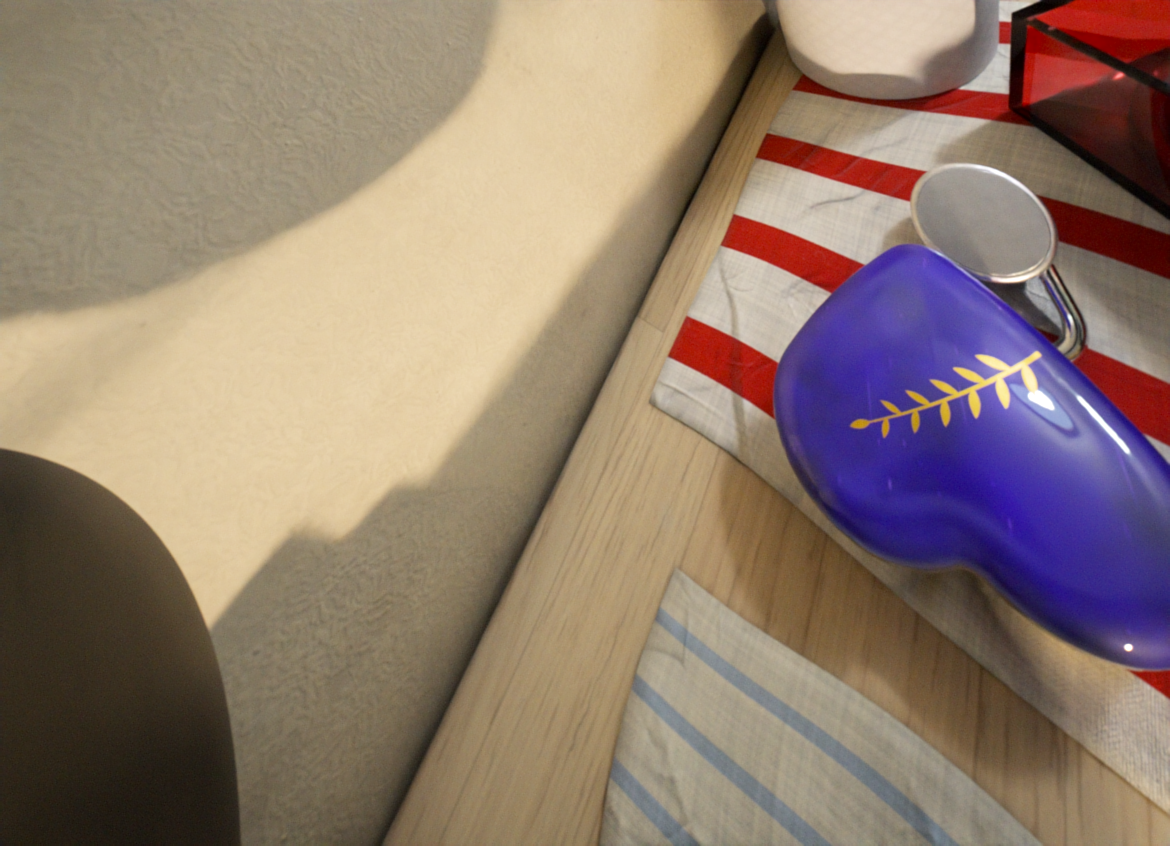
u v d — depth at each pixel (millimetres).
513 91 191
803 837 127
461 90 173
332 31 140
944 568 126
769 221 260
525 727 162
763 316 227
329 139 140
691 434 205
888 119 278
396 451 160
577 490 206
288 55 132
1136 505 115
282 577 136
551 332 213
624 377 233
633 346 242
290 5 132
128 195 109
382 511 157
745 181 287
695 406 210
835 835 126
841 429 148
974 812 120
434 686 175
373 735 158
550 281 211
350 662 151
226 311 123
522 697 168
